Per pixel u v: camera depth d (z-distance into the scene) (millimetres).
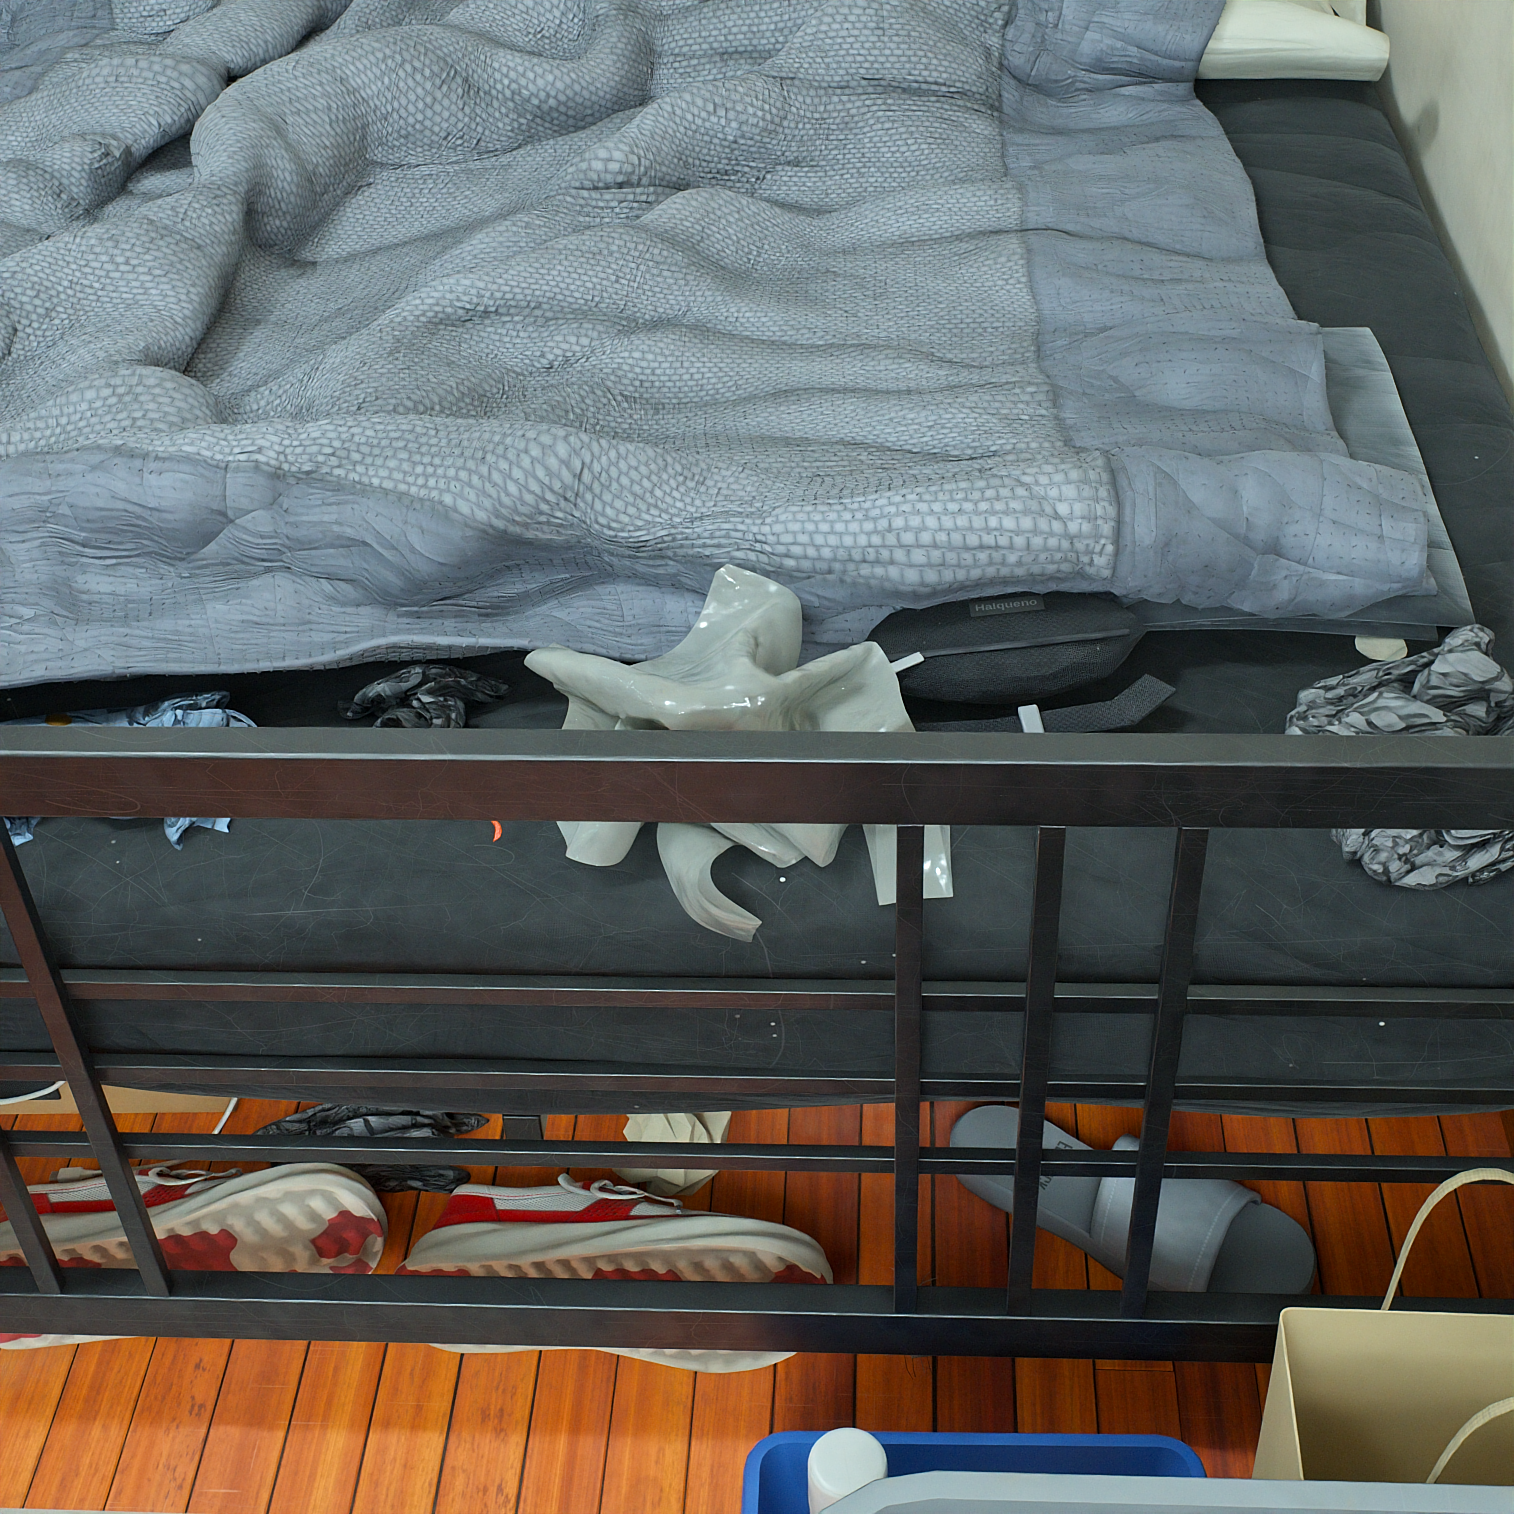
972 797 1093
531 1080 1275
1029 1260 1349
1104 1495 1149
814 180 1861
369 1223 1568
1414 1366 1318
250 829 1273
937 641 1313
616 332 1594
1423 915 1210
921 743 1088
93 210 1811
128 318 1553
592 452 1322
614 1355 1567
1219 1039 1246
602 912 1228
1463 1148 1685
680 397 1561
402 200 1833
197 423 1461
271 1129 1715
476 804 1113
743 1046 1261
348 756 1096
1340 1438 1373
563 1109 1314
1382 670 1287
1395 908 1213
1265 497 1286
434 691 1323
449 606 1379
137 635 1324
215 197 1626
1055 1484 1155
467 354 1562
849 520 1297
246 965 1259
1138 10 1906
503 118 1859
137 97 1875
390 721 1302
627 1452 1507
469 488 1317
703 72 1942
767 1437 1413
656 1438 1515
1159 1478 1156
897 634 1328
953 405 1493
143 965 1256
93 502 1337
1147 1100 1244
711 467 1354
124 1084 1336
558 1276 1523
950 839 1249
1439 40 1996
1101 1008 1210
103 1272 1438
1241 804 1087
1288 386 1519
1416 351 1640
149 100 1874
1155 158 1800
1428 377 1611
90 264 1557
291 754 1098
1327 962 1217
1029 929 1221
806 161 1859
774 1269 1507
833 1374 1550
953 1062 1259
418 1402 1543
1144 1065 1253
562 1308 1406
